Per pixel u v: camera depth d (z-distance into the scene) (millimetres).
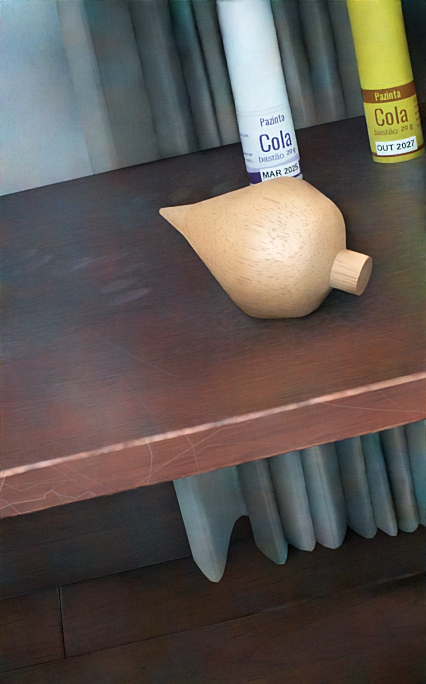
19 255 670
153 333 539
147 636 942
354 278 508
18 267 652
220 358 503
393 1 672
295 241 500
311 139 770
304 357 489
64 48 911
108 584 1015
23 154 929
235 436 456
